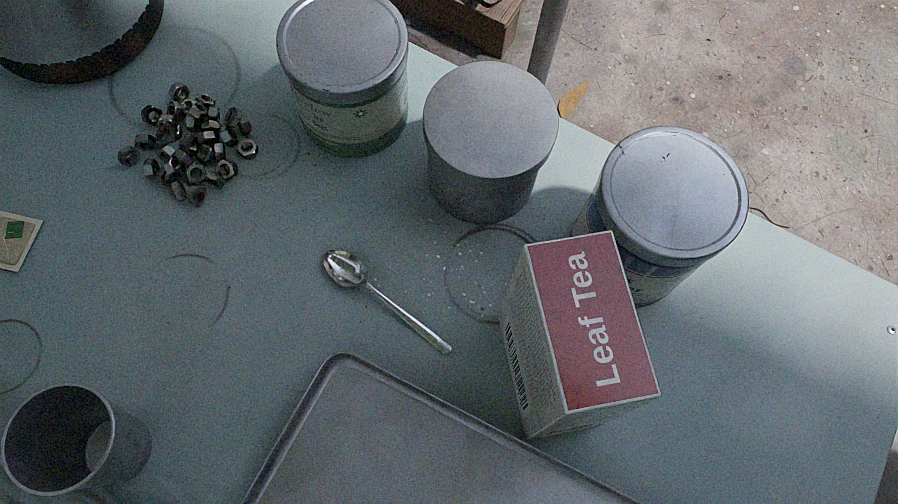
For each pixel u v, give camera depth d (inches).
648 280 20.20
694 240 18.47
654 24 64.50
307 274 23.02
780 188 58.53
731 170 19.28
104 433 20.83
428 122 20.66
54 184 23.90
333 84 20.80
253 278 22.90
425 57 26.45
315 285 22.89
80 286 22.58
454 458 20.90
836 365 22.54
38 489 16.98
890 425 21.88
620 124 60.30
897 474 30.90
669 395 21.97
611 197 18.80
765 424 21.74
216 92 25.52
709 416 21.77
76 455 20.13
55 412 18.77
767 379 22.28
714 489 20.96
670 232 18.53
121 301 22.45
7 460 17.10
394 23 21.73
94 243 23.15
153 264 22.96
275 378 21.71
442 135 20.51
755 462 21.30
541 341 16.62
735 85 62.28
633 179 19.09
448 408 21.28
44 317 22.16
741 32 64.53
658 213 18.73
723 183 19.14
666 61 62.98
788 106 61.65
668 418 21.70
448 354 22.20
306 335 22.26
